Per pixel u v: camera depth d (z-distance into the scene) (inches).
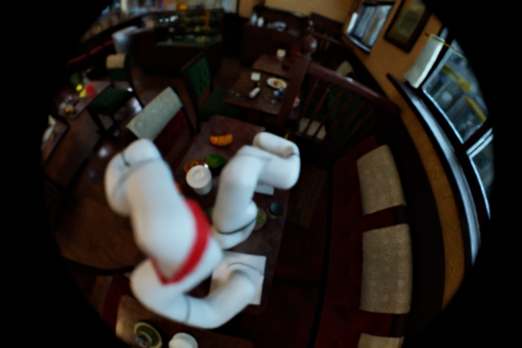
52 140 21.22
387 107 27.97
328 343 17.58
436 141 14.81
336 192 39.56
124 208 7.39
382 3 34.49
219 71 99.58
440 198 15.56
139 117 25.94
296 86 30.27
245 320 23.42
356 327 15.83
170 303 6.61
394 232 19.64
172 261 5.84
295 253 32.59
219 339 14.90
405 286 13.67
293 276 30.22
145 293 5.72
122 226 38.84
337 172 42.53
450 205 13.41
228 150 33.63
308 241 34.63
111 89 50.38
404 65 26.99
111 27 61.02
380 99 27.15
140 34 59.54
